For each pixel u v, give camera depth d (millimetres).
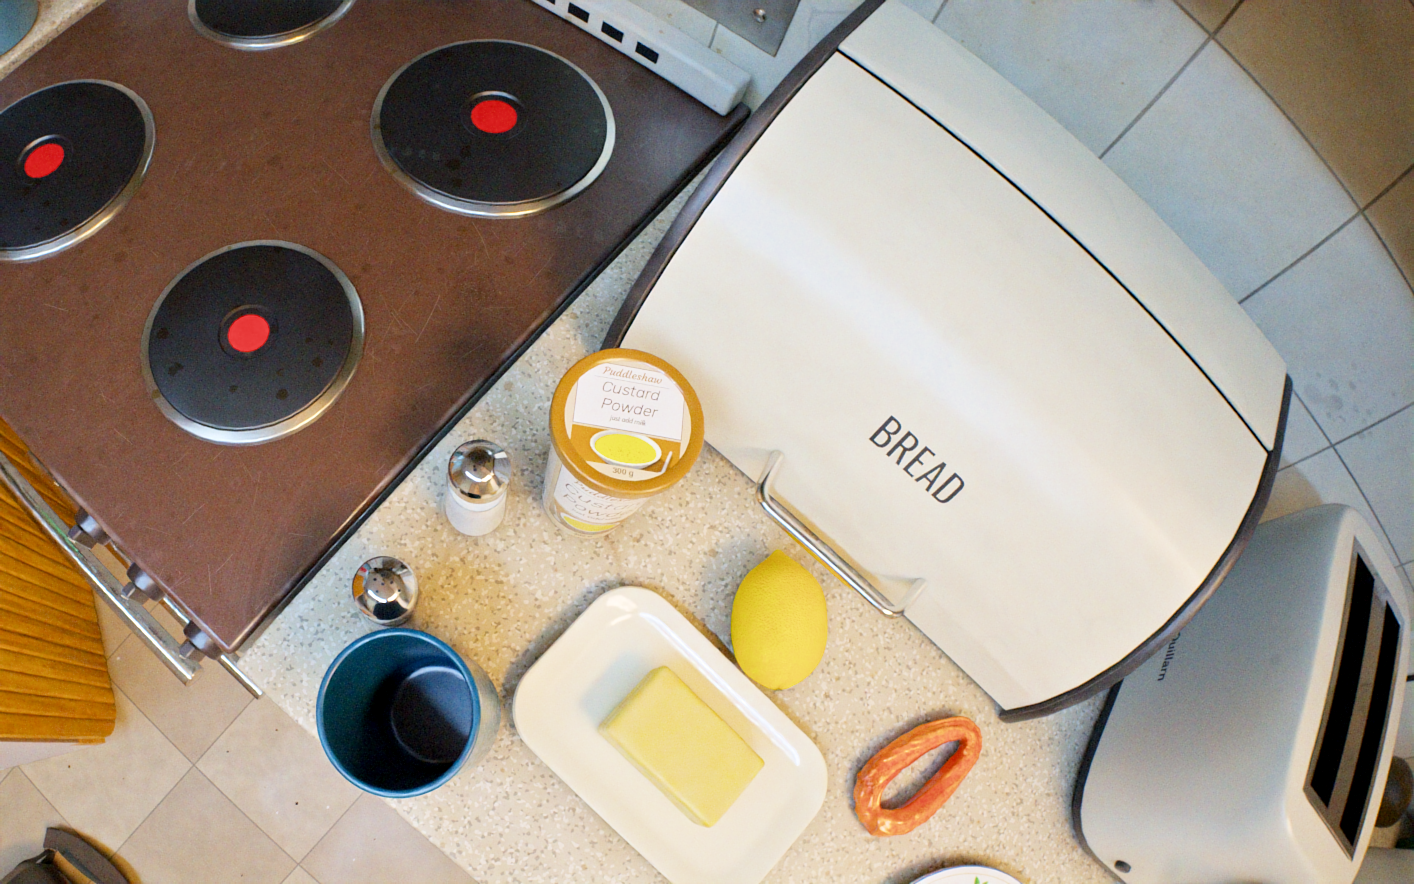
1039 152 374
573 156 572
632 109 598
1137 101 364
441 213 562
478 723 350
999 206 366
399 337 533
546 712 457
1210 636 390
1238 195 345
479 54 600
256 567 488
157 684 1337
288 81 597
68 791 1278
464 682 450
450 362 529
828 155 381
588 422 375
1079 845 442
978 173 370
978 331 368
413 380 525
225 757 1308
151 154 570
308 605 477
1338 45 208
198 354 518
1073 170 373
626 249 553
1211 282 359
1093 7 341
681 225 417
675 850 436
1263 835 279
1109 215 366
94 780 1286
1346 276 302
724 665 459
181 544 490
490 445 419
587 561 489
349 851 1273
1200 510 336
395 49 610
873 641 480
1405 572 360
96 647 1295
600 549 491
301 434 512
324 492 502
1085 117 405
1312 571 319
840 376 408
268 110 588
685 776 419
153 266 545
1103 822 410
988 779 456
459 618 477
